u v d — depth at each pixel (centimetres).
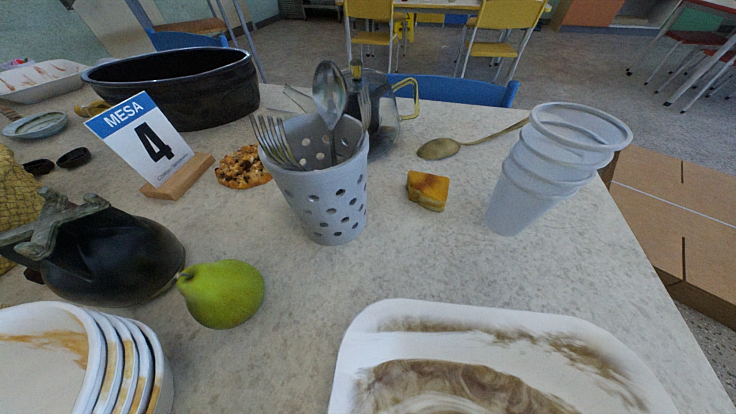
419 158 40.0
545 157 19.1
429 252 27.9
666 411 12.6
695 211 97.7
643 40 293.3
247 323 23.0
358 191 23.1
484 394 15.6
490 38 307.0
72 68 62.8
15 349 14.9
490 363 16.3
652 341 21.5
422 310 16.2
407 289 25.0
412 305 16.4
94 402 12.0
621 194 104.6
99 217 19.4
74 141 44.7
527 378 16.1
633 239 28.8
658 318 22.8
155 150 32.5
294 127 24.4
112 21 197.8
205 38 81.1
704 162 134.2
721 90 196.3
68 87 58.9
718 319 78.1
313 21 384.8
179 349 21.5
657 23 298.0
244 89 45.8
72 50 179.2
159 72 48.8
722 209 98.2
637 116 169.4
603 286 25.0
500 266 26.6
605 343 14.8
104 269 19.2
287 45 296.5
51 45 169.1
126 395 13.2
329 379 19.9
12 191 26.6
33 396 14.9
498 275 25.9
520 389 15.8
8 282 26.0
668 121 164.4
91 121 25.6
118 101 39.4
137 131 30.0
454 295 24.5
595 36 307.7
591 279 25.5
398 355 16.5
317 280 25.8
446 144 39.2
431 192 30.6
